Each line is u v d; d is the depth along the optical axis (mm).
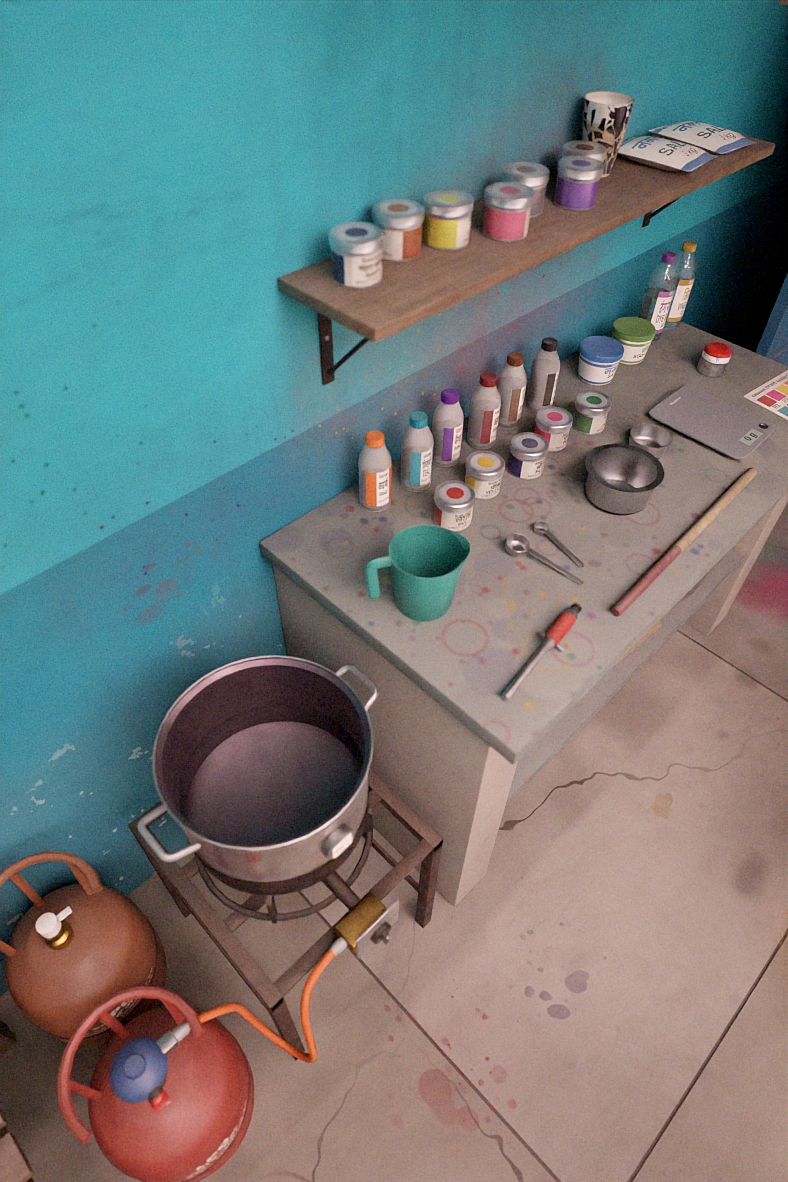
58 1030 1243
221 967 1532
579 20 1144
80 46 690
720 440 1468
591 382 1625
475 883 1642
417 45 959
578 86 1229
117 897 1335
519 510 1345
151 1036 1157
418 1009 1484
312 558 1255
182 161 823
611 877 1671
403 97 989
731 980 1525
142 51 731
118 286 851
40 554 977
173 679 1327
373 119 975
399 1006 1491
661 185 1264
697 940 1579
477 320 1391
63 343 842
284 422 1172
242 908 1175
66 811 1313
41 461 904
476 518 1329
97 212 788
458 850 1417
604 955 1557
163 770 1043
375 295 970
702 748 1899
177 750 1120
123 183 791
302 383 1153
